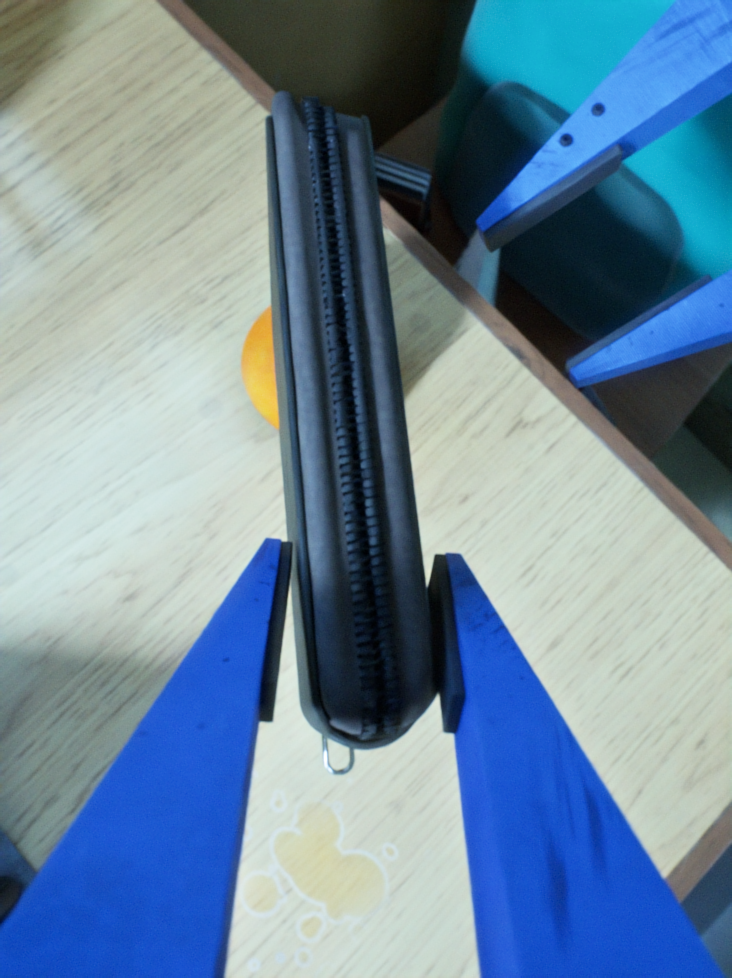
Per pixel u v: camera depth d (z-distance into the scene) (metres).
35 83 0.400
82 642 0.339
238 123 0.402
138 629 0.342
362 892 0.324
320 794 0.332
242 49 0.750
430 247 0.394
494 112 0.572
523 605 0.356
